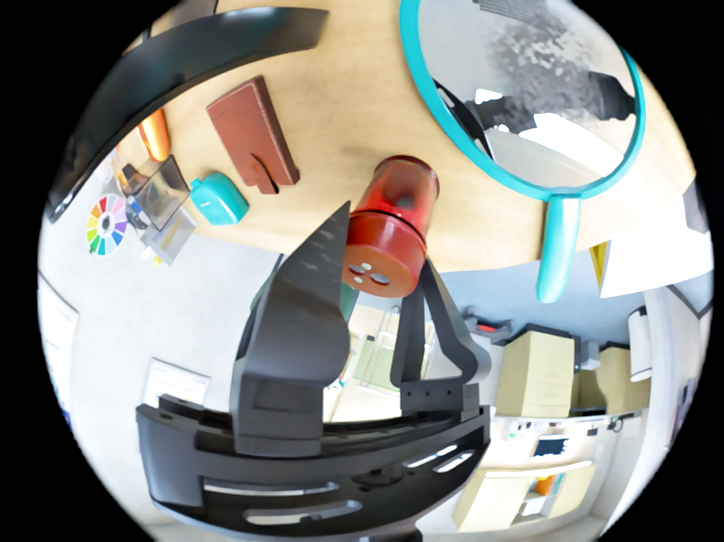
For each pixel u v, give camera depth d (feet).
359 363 11.558
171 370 2.080
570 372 4.065
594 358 4.357
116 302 1.163
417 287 0.375
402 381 0.349
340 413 10.155
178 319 2.273
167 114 0.303
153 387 1.664
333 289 0.184
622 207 0.203
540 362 4.475
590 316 3.826
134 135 0.349
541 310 4.585
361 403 10.375
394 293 0.344
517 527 2.493
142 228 0.756
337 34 0.173
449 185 0.396
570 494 2.053
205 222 0.931
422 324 0.384
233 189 0.578
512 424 4.576
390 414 9.918
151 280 1.741
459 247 0.542
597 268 0.730
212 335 3.010
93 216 0.547
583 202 0.267
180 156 0.493
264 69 0.236
